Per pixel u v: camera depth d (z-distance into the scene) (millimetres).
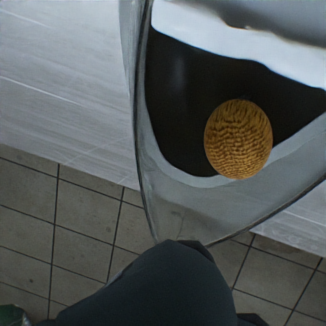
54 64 494
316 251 556
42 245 2141
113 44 468
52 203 1985
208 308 68
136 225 1953
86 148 545
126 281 70
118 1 427
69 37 474
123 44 447
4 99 532
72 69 493
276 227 549
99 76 491
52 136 546
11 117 543
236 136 309
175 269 69
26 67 503
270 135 318
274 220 544
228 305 71
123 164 546
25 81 513
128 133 521
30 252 2185
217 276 71
